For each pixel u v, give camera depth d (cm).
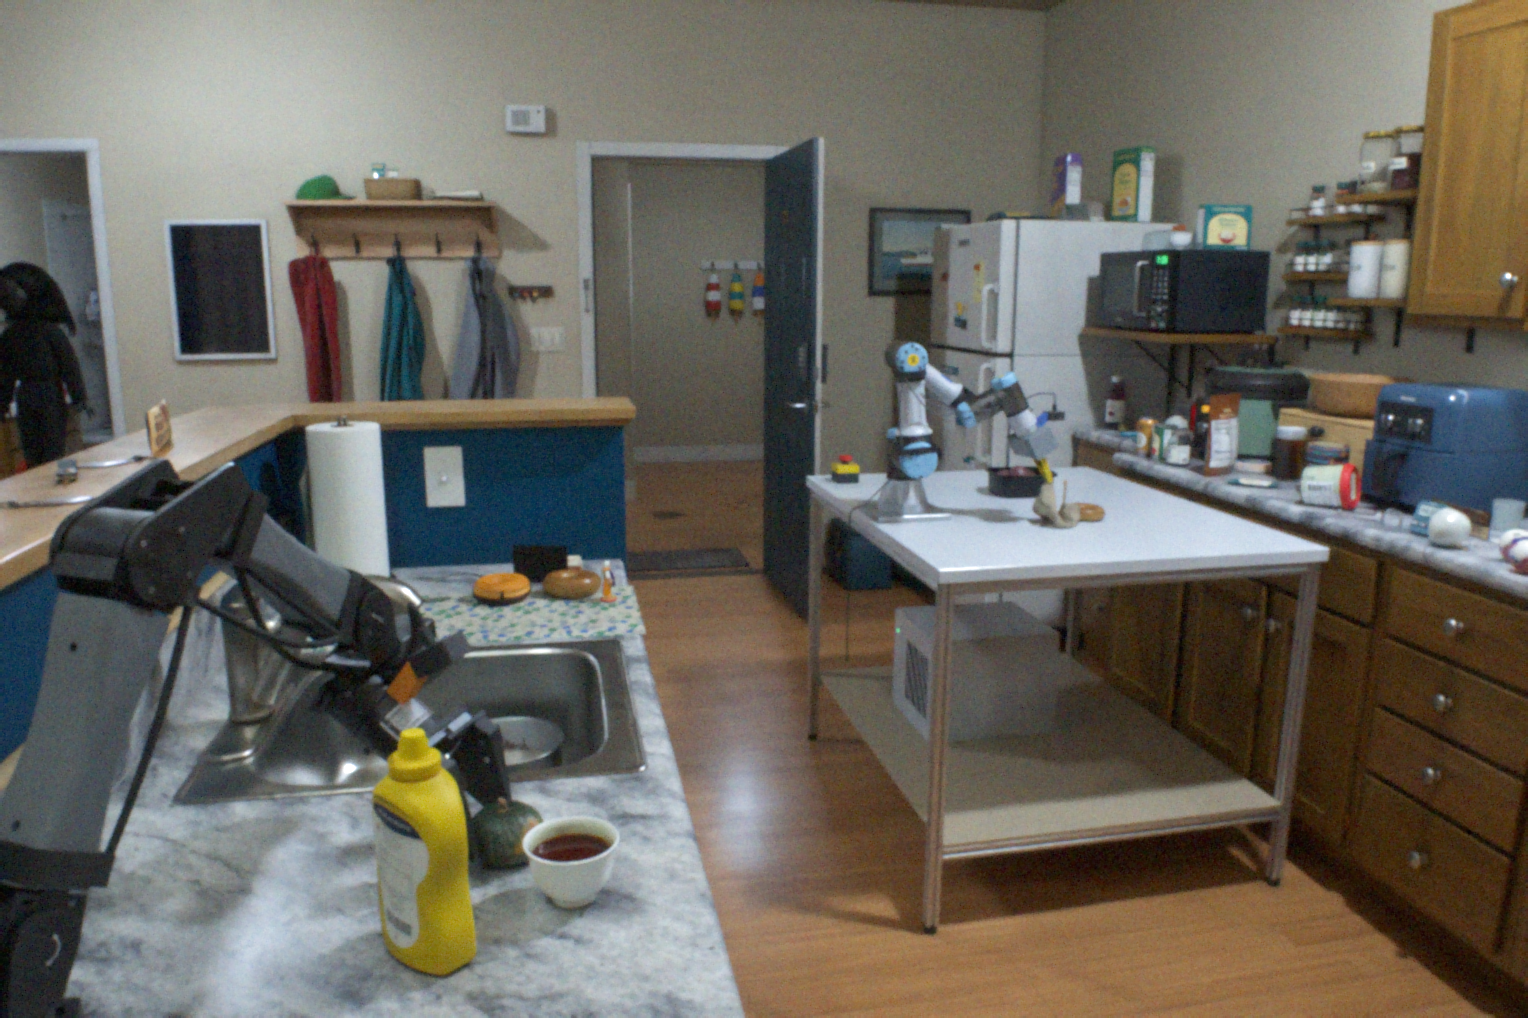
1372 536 237.8
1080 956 233.5
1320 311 334.5
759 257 875.2
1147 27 432.1
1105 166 471.2
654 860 100.7
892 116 516.6
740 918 248.5
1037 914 249.8
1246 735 286.2
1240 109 375.8
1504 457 246.8
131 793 72.1
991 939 240.1
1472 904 212.1
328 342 483.1
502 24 475.3
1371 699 242.7
